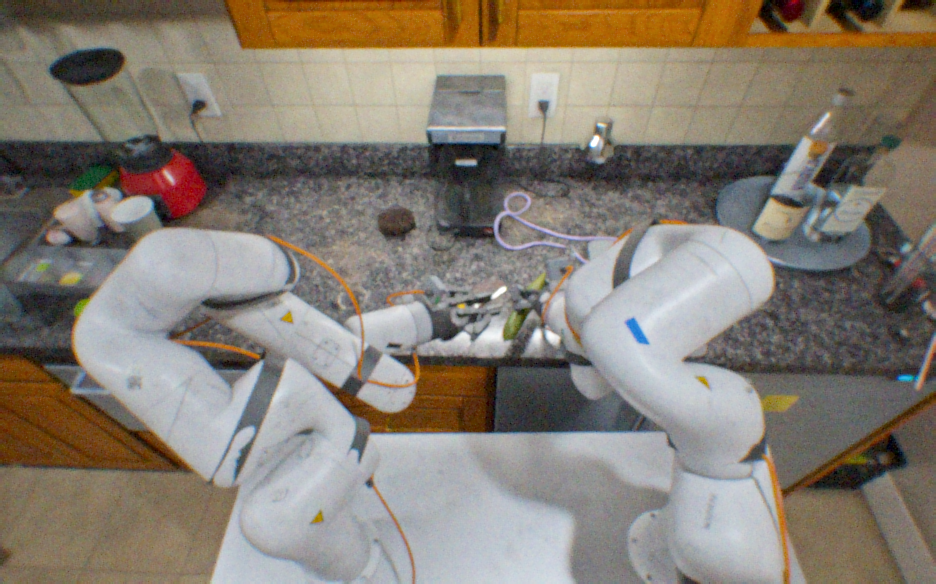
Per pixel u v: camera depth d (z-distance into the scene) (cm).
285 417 54.2
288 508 52.7
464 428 130.7
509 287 108.9
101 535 162.2
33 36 111.6
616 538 78.4
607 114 120.8
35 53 114.7
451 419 125.3
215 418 50.8
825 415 116.3
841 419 117.6
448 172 112.5
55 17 108.1
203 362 53.4
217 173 129.6
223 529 162.6
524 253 115.8
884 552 154.1
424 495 83.4
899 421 115.9
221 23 107.7
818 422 119.3
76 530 163.4
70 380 116.0
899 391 106.1
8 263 110.3
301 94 120.0
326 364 67.4
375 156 131.8
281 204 129.6
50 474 176.0
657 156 128.2
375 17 76.3
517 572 75.6
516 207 126.9
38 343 101.5
